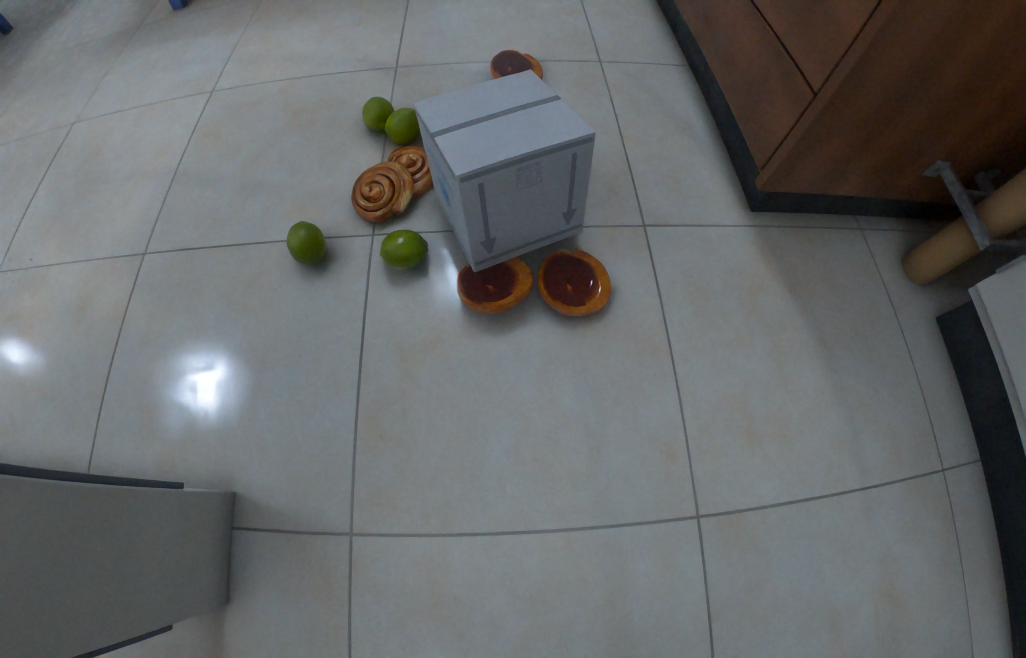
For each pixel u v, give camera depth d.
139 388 0.559
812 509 0.489
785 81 0.498
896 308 0.605
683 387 0.560
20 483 0.222
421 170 0.686
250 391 0.560
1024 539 0.402
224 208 0.690
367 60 0.847
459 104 0.524
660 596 0.456
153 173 0.734
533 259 0.640
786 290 0.618
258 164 0.730
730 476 0.511
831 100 0.426
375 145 0.740
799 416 0.539
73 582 0.249
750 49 0.564
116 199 0.711
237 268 0.640
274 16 0.949
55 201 0.720
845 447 0.519
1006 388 0.443
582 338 0.589
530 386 0.563
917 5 0.298
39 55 1.005
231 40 0.913
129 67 0.903
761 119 0.566
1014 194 0.416
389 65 0.837
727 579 0.460
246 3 0.992
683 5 0.751
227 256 0.649
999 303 0.444
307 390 0.561
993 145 0.455
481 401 0.555
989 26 0.295
